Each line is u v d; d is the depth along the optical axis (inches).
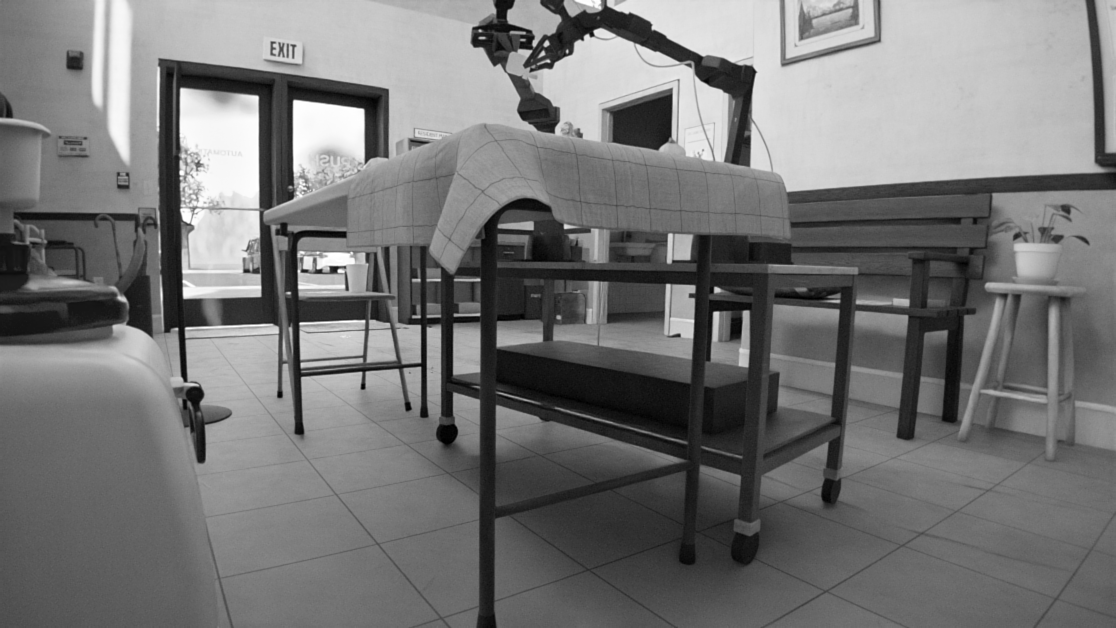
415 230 32.66
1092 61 67.74
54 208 161.57
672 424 52.43
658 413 53.26
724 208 35.65
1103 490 56.16
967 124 84.15
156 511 19.87
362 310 224.83
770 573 43.28
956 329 83.59
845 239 99.26
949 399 85.79
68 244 158.62
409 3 212.90
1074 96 71.18
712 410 49.18
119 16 163.99
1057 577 39.84
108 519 19.02
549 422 85.19
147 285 150.50
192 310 193.07
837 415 55.04
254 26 185.65
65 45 157.20
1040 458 68.01
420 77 218.69
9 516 17.32
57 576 18.16
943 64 86.10
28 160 21.82
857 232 97.58
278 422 82.80
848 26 98.33
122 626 19.39
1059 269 75.22
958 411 87.69
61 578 18.23
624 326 222.27
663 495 58.62
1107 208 69.31
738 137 52.42
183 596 20.50
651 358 64.17
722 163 36.33
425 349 85.74
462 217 24.65
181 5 172.97
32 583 17.73
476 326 214.49
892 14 91.89
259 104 196.95
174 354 140.34
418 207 32.24
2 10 145.96
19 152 21.38
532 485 60.82
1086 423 72.61
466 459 68.58
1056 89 73.09
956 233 84.19
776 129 112.81
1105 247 69.97
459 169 26.45
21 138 21.37
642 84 199.83
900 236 91.39
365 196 39.27
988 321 83.84
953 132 86.03
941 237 86.01
